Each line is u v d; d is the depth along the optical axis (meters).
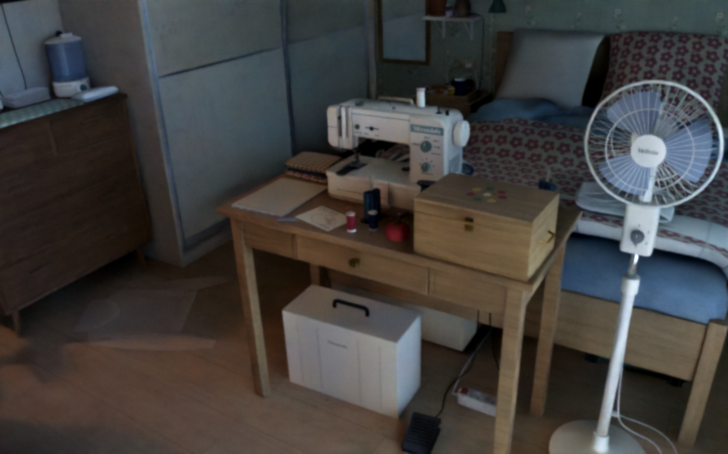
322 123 3.978
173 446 1.953
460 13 3.664
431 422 1.929
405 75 4.222
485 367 2.263
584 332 1.913
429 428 1.915
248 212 1.813
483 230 1.394
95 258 2.765
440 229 1.462
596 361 2.231
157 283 2.934
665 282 1.743
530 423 1.983
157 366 2.346
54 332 2.583
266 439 1.971
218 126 3.117
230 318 2.641
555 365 2.251
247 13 3.130
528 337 2.421
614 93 1.351
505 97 3.542
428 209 1.460
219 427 2.028
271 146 3.517
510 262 1.384
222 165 3.199
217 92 3.062
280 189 1.963
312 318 2.049
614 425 1.950
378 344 1.942
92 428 2.037
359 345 1.986
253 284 1.981
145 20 2.602
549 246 1.485
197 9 2.838
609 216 1.886
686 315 1.719
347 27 4.006
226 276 2.975
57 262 2.596
